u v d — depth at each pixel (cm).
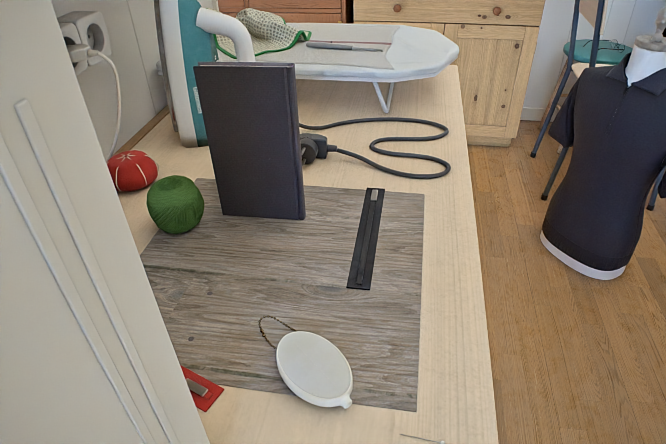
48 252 16.1
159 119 88.5
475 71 205.3
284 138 54.5
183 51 70.8
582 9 172.4
